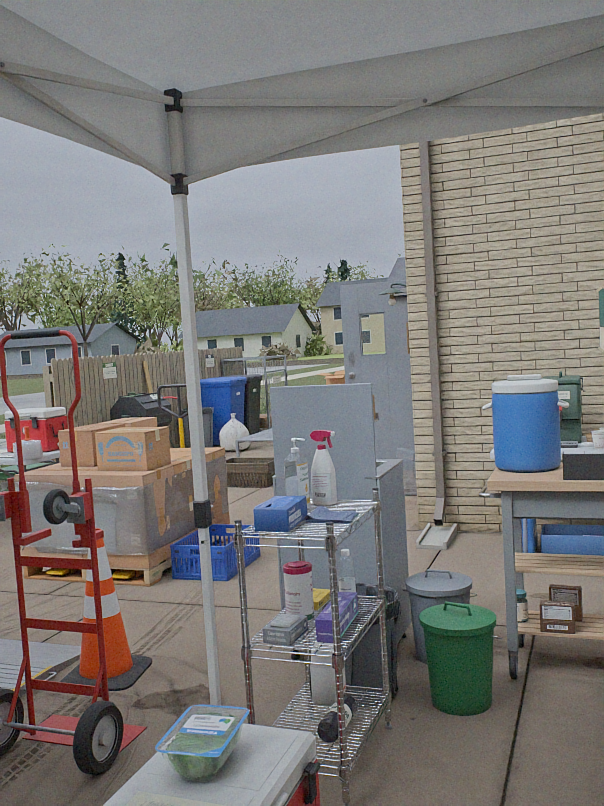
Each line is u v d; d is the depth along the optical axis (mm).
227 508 6203
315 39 2093
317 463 2979
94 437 5578
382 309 7394
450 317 5920
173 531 5407
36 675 3684
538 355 5722
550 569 3462
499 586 4694
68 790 2776
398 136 2142
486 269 5797
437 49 2080
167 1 1939
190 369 2369
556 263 5633
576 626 3536
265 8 2012
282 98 2237
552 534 5456
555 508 3336
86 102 1969
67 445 5646
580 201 5532
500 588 4657
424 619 3206
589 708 3138
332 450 3604
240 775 1993
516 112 2028
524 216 5671
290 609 2825
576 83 1965
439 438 5933
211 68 2240
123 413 9882
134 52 2072
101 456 5351
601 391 5594
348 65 2166
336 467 3604
